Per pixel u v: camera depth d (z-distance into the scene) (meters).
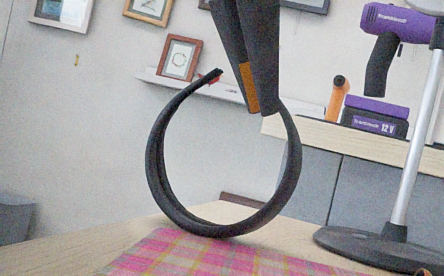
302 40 2.616
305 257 0.558
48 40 2.775
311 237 0.696
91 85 2.760
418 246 0.677
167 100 2.715
